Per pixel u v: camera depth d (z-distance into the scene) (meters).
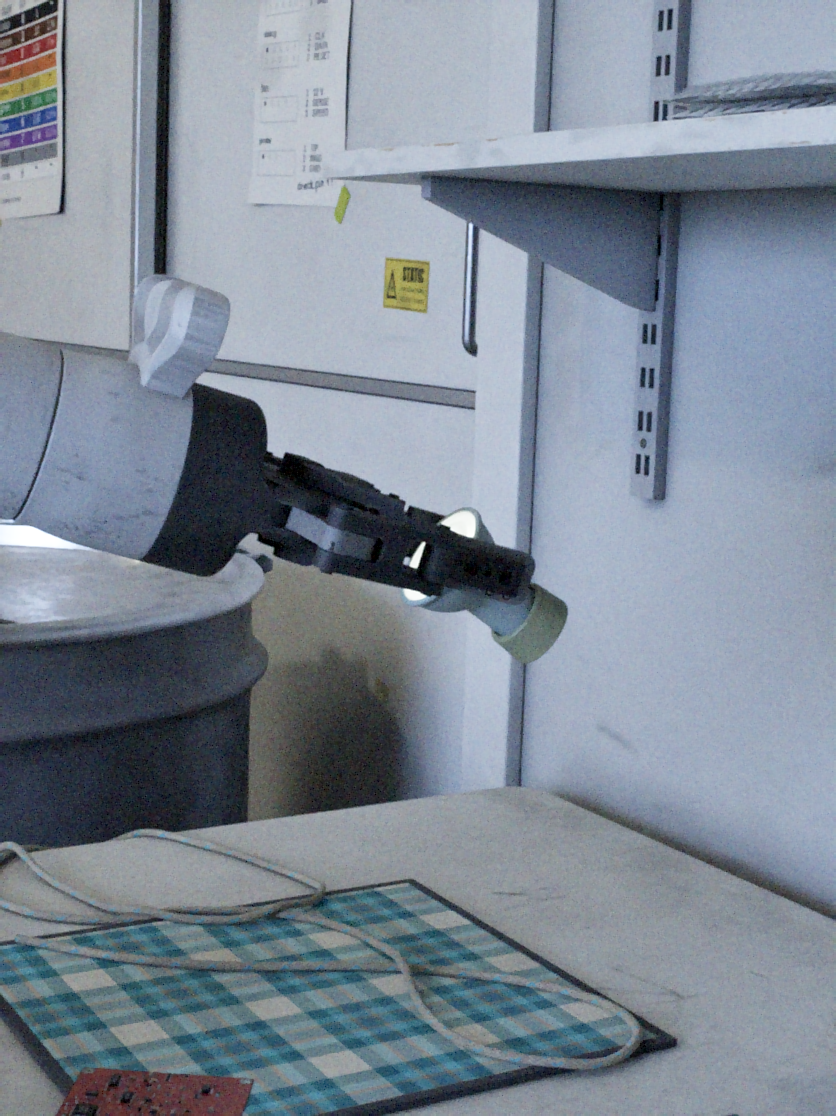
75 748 1.366
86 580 1.685
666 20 1.256
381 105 1.744
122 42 2.206
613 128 0.961
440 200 1.176
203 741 1.485
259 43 1.957
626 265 1.263
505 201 1.202
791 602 1.193
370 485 0.759
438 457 1.684
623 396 1.339
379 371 1.772
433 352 1.683
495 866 1.203
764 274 1.200
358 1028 0.922
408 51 1.696
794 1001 0.987
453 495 1.664
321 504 0.689
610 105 1.335
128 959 0.996
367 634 1.817
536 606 0.759
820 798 1.177
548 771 1.446
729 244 1.229
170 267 2.202
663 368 1.284
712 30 1.232
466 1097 0.856
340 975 0.992
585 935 1.079
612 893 1.157
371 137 1.764
